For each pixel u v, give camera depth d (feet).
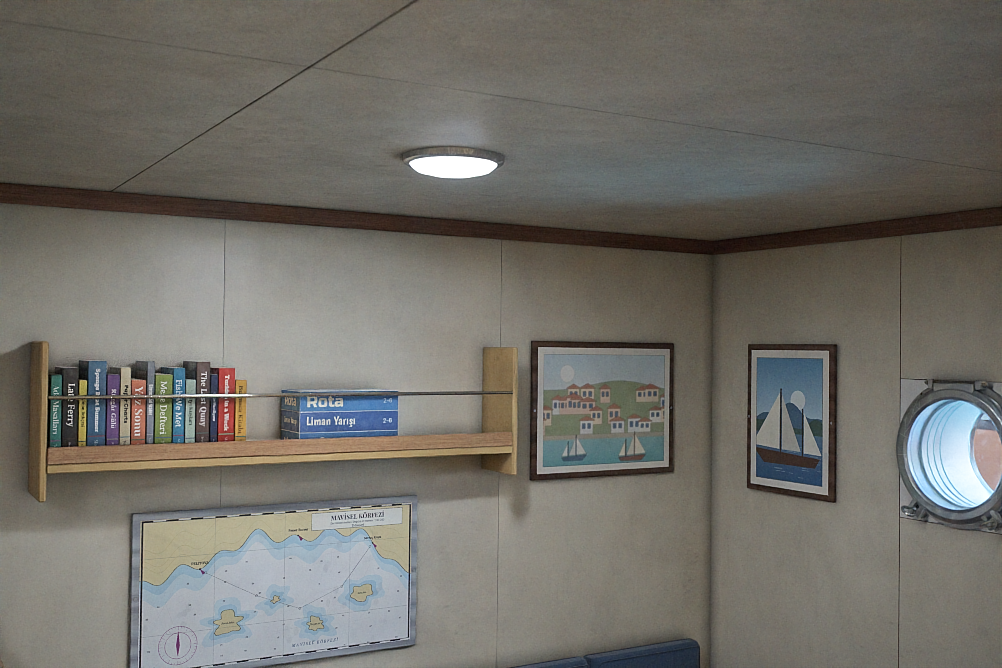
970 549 8.533
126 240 8.194
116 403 7.695
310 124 5.588
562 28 3.867
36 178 7.528
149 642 8.212
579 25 3.829
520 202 8.453
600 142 5.976
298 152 6.397
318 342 8.976
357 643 9.083
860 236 9.520
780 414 10.280
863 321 9.497
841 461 9.681
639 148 6.139
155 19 3.819
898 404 9.157
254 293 8.701
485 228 9.785
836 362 9.737
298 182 7.564
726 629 10.930
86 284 8.044
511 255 9.947
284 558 8.764
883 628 9.247
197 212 8.452
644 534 10.710
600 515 10.437
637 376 10.627
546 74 4.516
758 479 10.517
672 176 7.107
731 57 4.220
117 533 8.142
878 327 9.355
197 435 7.988
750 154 6.283
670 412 10.838
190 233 8.442
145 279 8.264
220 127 5.693
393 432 8.785
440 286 9.566
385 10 3.686
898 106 5.020
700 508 11.084
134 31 3.969
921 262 8.984
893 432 9.196
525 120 5.427
